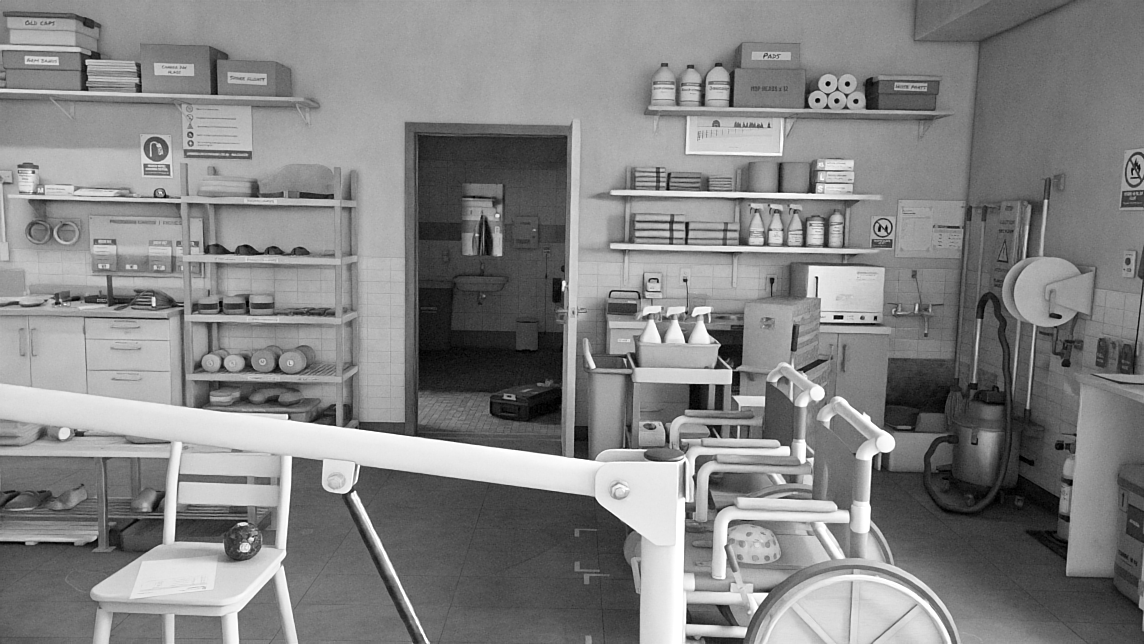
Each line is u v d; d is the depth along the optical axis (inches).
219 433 49.75
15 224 240.66
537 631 134.00
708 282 242.04
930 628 100.70
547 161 401.79
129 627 133.40
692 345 160.49
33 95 227.80
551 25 234.66
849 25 234.62
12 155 238.63
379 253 241.41
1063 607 147.30
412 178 238.52
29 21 222.57
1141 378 152.53
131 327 217.95
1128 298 169.93
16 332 219.65
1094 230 181.56
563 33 234.89
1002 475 190.55
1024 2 192.87
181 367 227.12
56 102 237.07
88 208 240.16
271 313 227.07
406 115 237.30
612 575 155.23
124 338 219.79
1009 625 140.13
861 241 240.92
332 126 237.64
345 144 238.17
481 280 389.16
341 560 159.57
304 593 145.74
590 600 145.06
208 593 103.36
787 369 143.32
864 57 235.52
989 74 228.82
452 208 404.04
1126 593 151.07
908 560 165.46
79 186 233.54
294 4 234.17
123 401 50.28
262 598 143.67
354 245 238.62
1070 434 178.14
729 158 238.47
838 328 218.70
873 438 100.76
